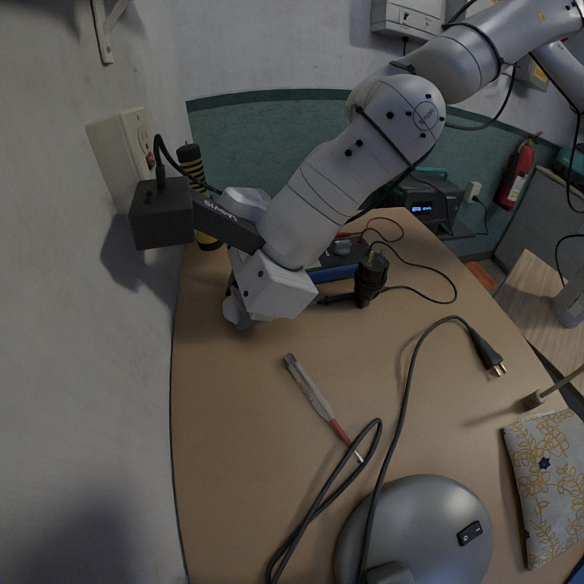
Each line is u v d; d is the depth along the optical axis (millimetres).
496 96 679
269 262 226
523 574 76
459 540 113
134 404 173
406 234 446
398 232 450
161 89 345
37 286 94
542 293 423
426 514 136
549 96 641
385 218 484
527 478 136
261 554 139
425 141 158
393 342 286
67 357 110
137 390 185
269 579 120
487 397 224
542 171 958
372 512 141
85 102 129
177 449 204
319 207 200
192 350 286
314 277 340
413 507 144
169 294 328
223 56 505
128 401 165
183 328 308
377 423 213
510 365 247
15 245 78
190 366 271
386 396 241
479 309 314
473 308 316
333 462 198
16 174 74
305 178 197
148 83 274
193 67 508
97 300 155
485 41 106
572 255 903
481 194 1112
